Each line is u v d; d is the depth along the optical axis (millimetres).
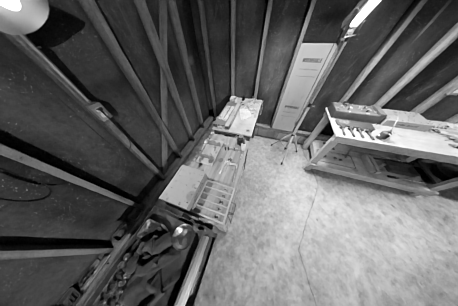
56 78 614
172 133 1620
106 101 876
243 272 1165
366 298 1037
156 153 1437
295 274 1145
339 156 1787
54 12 599
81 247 890
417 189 1448
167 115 1435
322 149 1509
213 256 1250
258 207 1553
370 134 1229
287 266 1183
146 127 1231
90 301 538
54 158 709
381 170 1610
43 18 478
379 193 1622
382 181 1531
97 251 983
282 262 1203
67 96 700
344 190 1664
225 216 797
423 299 1024
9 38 504
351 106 1444
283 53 1446
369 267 1161
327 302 1029
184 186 858
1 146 512
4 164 569
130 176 1191
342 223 1407
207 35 1553
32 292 751
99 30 741
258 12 1267
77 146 789
